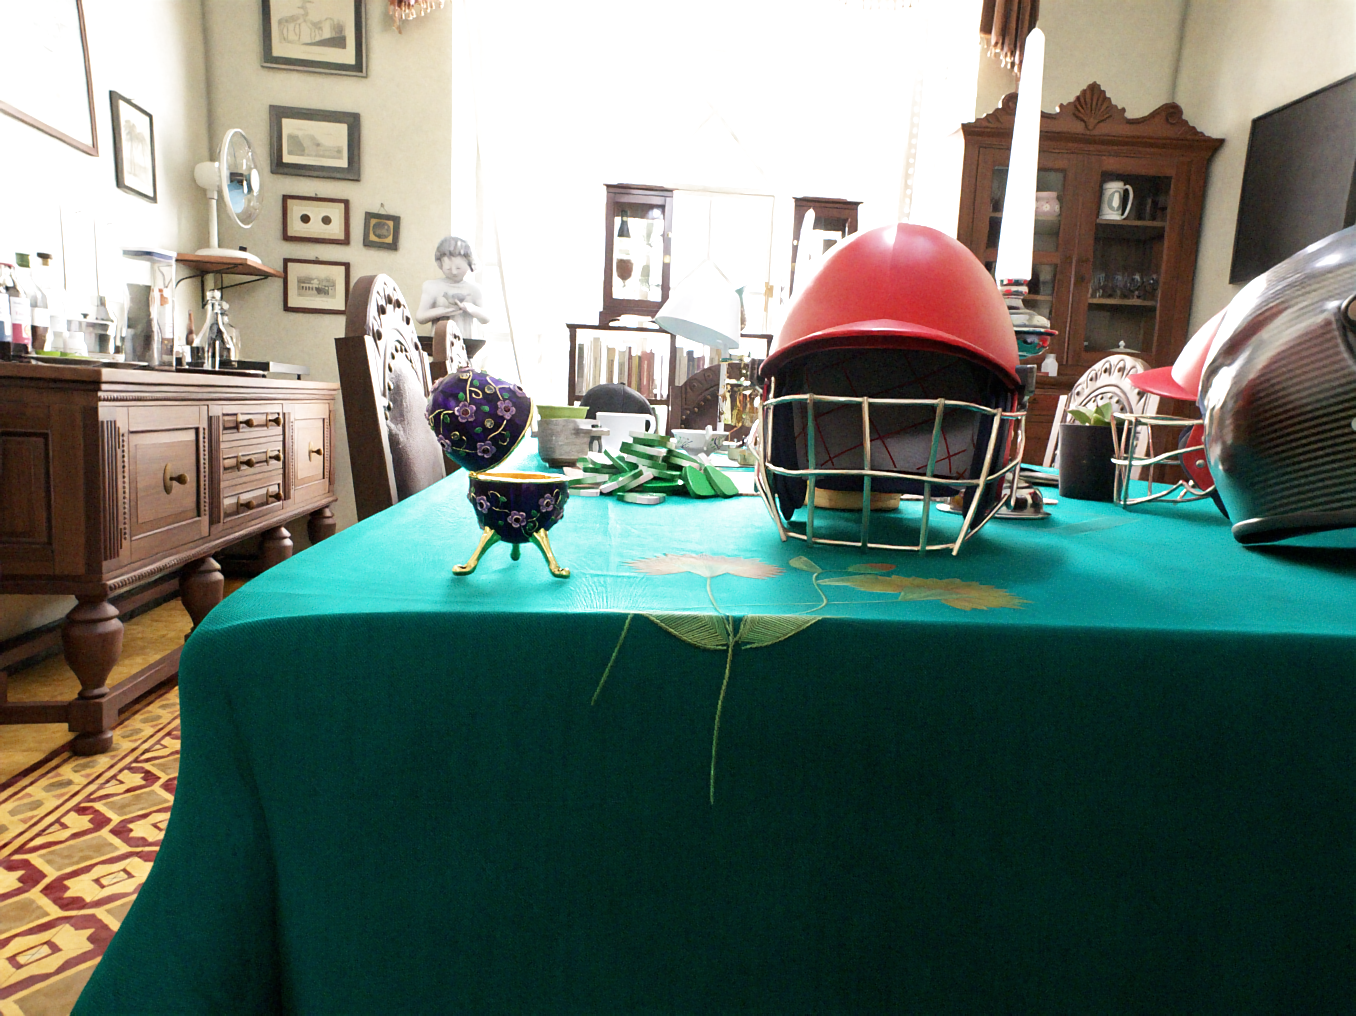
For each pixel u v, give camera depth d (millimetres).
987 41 4215
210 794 387
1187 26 4275
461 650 390
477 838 396
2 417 2030
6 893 1601
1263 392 710
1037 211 4088
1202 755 429
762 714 406
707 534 726
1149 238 4297
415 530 657
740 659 405
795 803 412
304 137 3946
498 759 394
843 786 413
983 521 707
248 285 4002
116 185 3191
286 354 4048
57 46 2875
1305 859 444
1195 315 4095
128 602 3151
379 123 3984
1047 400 3872
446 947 401
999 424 668
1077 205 3965
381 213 4025
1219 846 435
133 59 3317
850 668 410
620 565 570
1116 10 4261
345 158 3972
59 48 2884
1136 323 4390
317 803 390
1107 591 564
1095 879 428
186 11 3724
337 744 386
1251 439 727
